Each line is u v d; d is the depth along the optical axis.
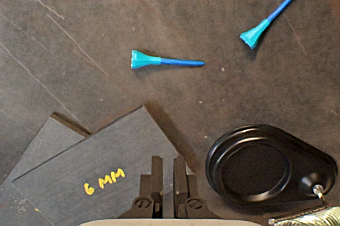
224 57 0.474
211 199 0.571
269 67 0.480
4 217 0.567
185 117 0.510
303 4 0.447
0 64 0.474
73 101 0.497
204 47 0.468
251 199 0.550
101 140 0.505
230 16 0.452
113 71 0.480
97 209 0.556
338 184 0.562
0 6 0.443
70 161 0.519
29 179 0.531
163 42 0.464
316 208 0.464
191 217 0.227
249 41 0.446
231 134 0.518
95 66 0.476
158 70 0.480
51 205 0.551
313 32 0.461
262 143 0.506
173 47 0.467
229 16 0.452
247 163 0.529
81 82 0.486
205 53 0.471
